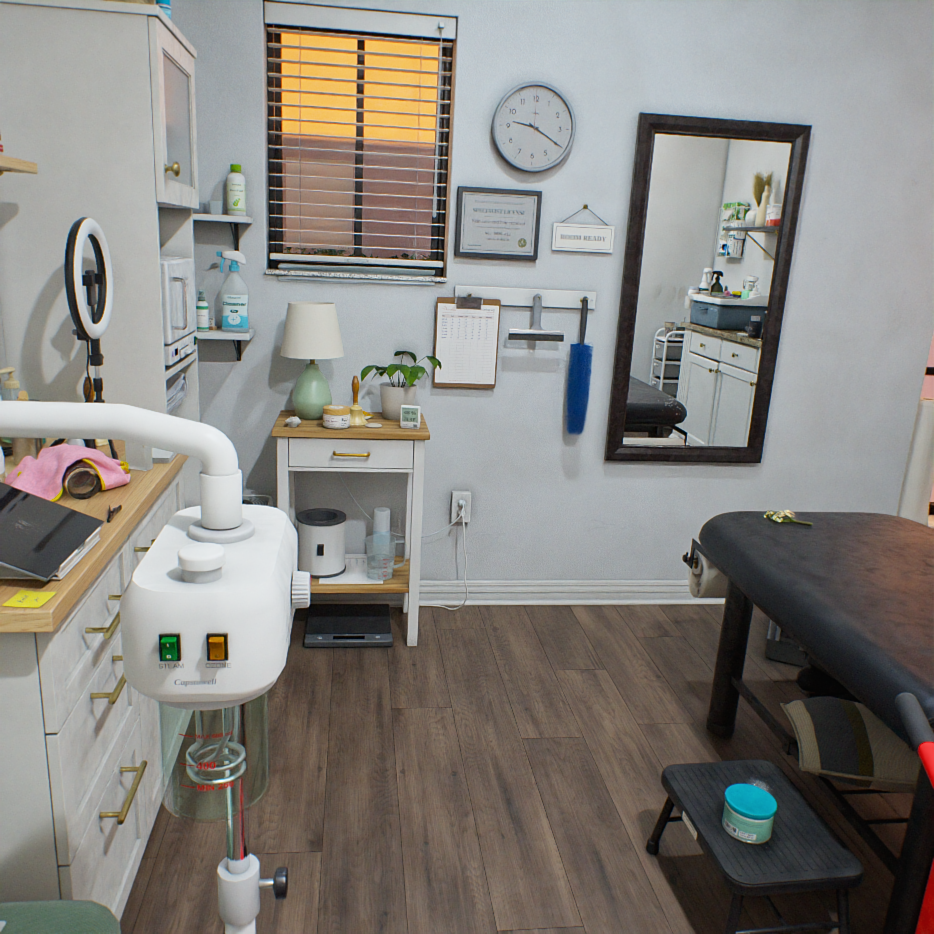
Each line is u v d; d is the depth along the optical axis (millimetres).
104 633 1314
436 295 2922
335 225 2945
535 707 2535
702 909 1783
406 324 2937
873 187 3004
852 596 1753
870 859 1960
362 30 2677
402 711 2476
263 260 2820
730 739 2420
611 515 3233
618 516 3237
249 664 667
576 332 3018
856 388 3211
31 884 1273
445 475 3107
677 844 1976
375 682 2630
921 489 3364
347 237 2961
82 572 1237
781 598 1814
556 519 3209
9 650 1167
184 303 2066
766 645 2904
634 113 2835
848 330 3142
